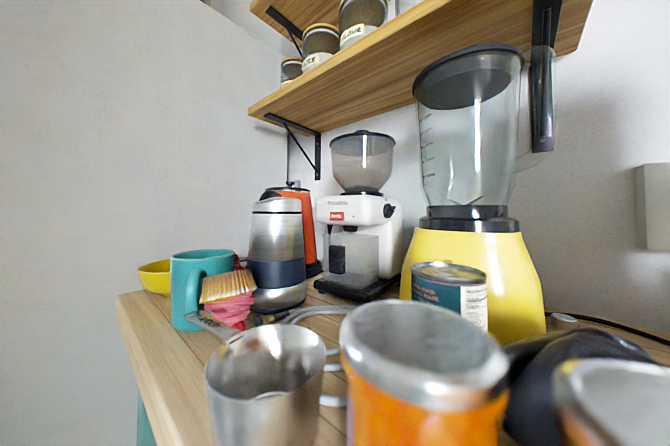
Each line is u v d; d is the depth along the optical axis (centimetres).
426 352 8.5
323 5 61.6
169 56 54.0
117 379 46.2
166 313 33.7
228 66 64.9
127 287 47.6
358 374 8.3
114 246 46.2
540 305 24.8
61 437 40.6
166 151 53.3
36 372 38.6
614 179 34.1
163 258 52.5
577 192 36.6
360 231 45.7
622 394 6.6
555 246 38.1
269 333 19.5
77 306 42.3
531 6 29.0
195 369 21.8
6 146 36.7
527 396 14.5
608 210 34.4
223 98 63.7
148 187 50.6
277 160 77.4
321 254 74.8
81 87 43.1
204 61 60.0
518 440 14.4
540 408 13.9
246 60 69.2
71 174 42.0
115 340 46.1
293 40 69.3
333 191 72.0
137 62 49.5
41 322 39.1
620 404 6.3
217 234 61.8
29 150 38.4
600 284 34.7
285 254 33.8
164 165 52.9
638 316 32.3
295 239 35.2
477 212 28.0
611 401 6.4
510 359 16.6
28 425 37.9
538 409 13.9
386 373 7.5
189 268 28.2
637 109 32.8
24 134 38.1
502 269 24.7
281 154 78.7
